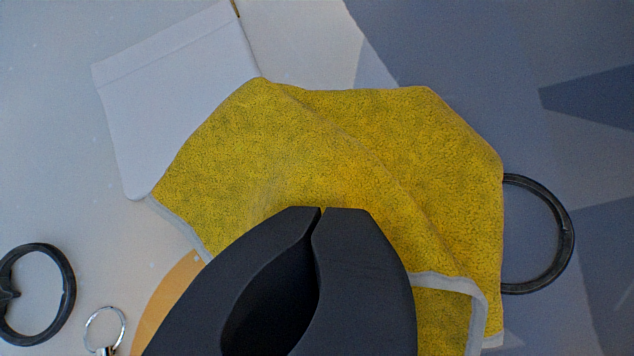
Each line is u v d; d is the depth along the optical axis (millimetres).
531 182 176
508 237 184
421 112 181
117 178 225
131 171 214
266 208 176
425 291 175
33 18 262
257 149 190
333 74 216
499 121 196
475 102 200
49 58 252
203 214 205
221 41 224
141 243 214
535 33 202
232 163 196
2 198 236
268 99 186
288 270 124
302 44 223
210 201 203
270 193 178
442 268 155
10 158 241
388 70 211
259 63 225
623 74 190
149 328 204
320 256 114
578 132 188
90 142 233
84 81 243
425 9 215
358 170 175
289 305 129
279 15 230
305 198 164
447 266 155
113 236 218
